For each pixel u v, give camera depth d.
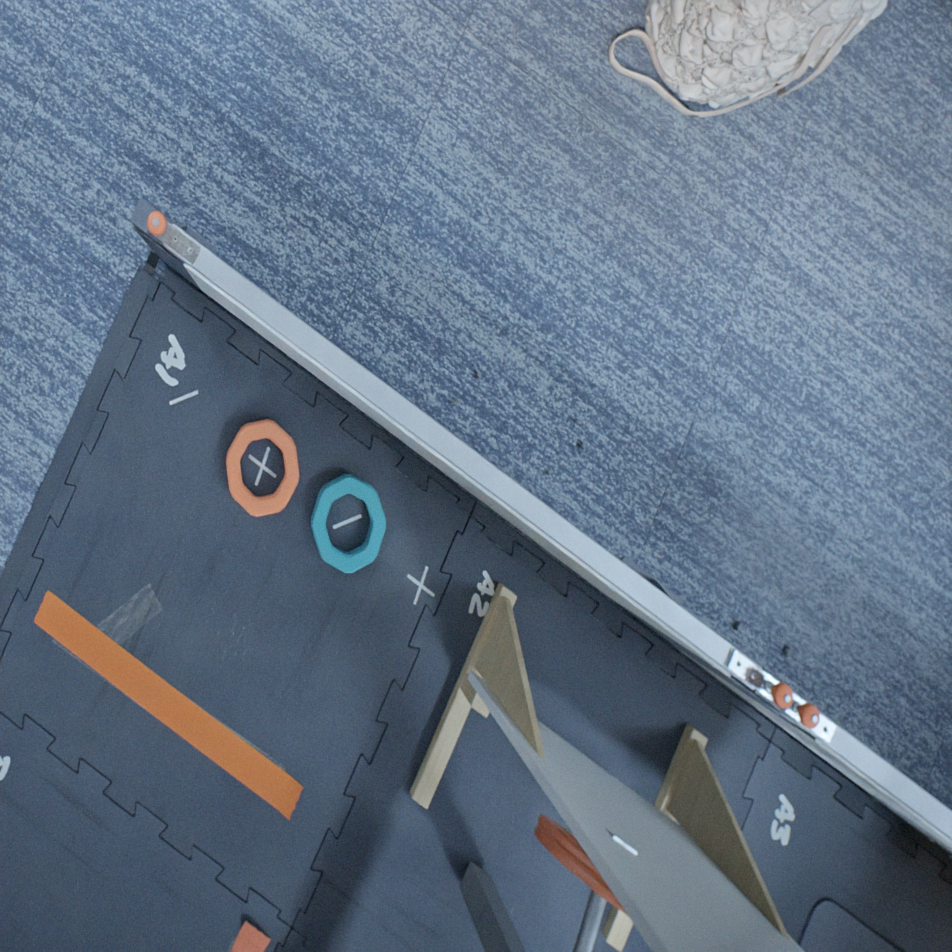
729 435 1.099
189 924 1.049
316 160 1.123
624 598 0.803
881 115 1.128
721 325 1.109
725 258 1.115
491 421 1.101
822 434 1.100
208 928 1.048
